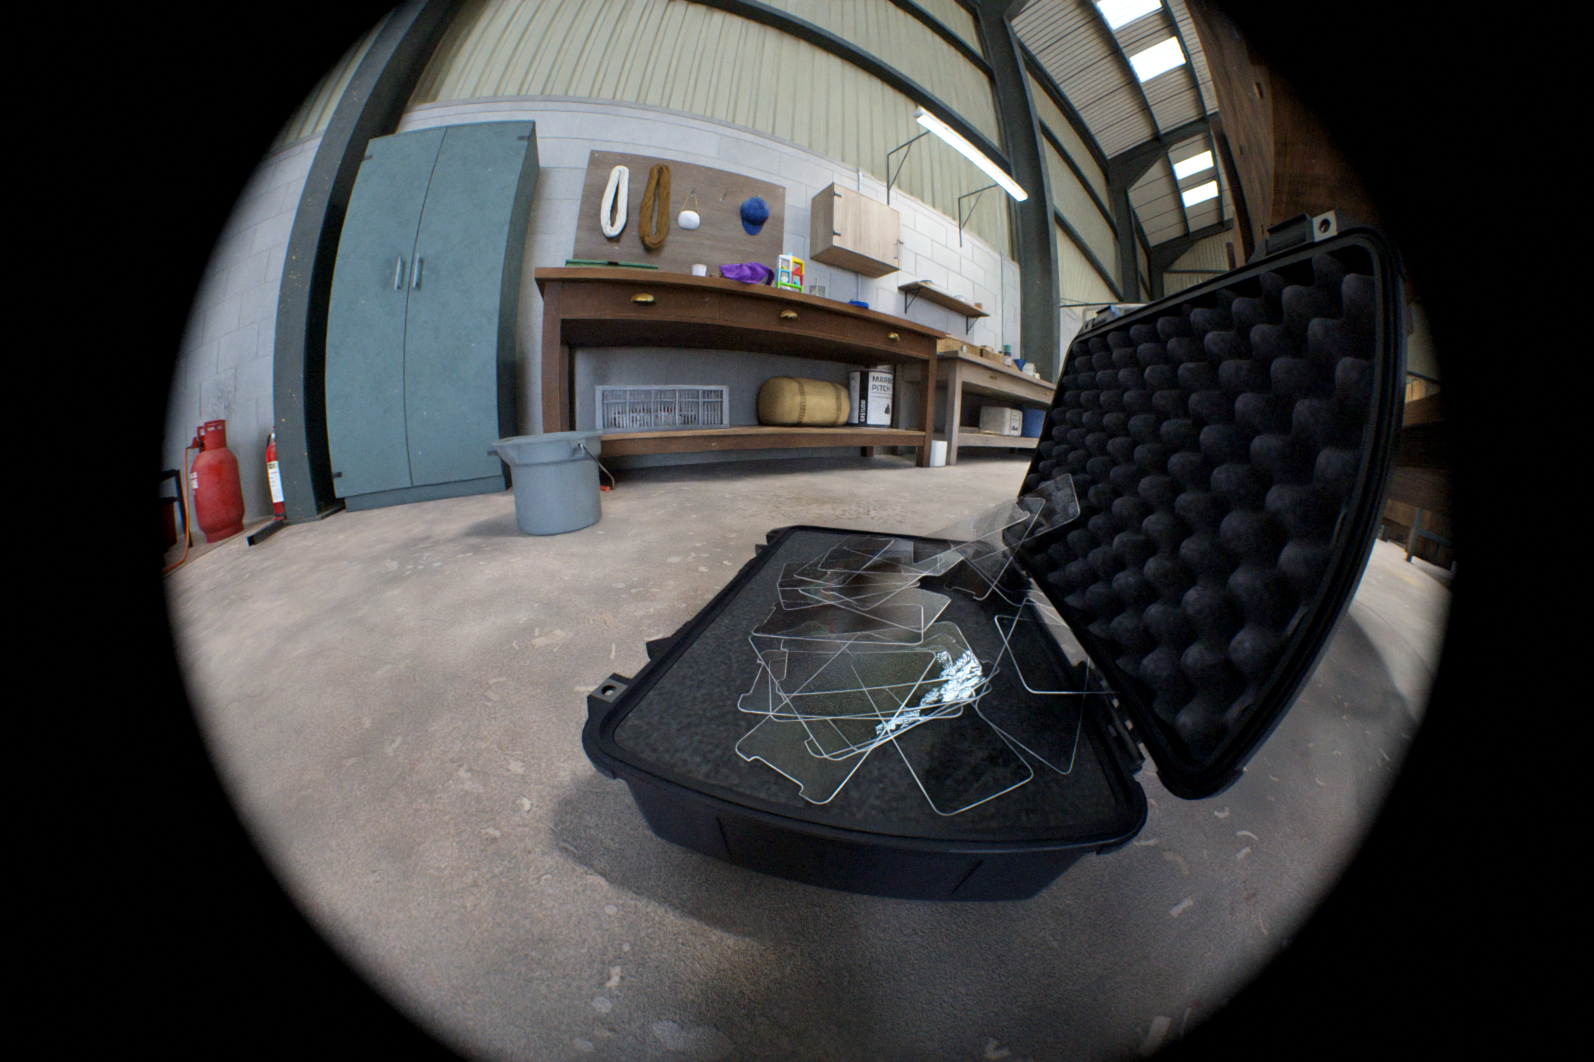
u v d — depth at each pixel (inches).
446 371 40.82
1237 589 4.42
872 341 73.58
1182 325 7.92
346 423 31.28
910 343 79.34
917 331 78.63
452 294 37.74
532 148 38.08
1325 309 2.35
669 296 50.92
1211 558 5.77
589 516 36.15
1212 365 6.51
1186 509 6.68
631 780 5.91
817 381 78.82
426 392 39.55
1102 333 13.16
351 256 23.37
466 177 31.28
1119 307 138.81
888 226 85.48
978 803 5.51
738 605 13.56
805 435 70.73
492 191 35.17
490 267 40.08
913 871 5.61
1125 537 9.15
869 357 87.76
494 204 36.35
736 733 7.60
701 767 6.53
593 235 59.35
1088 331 14.65
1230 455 5.72
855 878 6.13
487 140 30.25
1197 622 5.51
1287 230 2.58
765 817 5.34
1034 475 18.23
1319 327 2.39
